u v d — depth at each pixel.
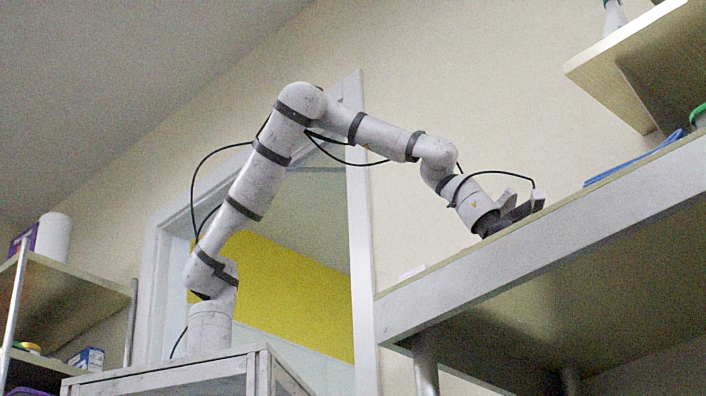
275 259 4.789
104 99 3.584
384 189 2.565
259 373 1.695
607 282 1.562
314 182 4.429
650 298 1.614
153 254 3.321
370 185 2.615
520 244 1.399
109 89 3.539
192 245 4.419
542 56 2.323
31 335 3.483
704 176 1.219
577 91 2.195
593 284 1.565
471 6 2.597
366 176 2.627
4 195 4.067
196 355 1.757
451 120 2.475
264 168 2.004
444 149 1.939
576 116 2.168
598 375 1.866
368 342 2.355
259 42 3.368
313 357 4.671
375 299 1.581
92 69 3.447
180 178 3.424
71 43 3.334
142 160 3.705
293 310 4.721
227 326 1.991
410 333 1.510
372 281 2.440
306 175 4.380
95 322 3.421
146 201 3.547
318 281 4.954
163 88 3.547
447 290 1.470
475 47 2.519
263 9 3.238
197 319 1.981
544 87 2.277
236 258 4.591
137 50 3.376
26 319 3.381
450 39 2.608
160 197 3.479
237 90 3.369
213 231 2.037
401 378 2.249
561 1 2.349
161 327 3.189
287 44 3.240
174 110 3.654
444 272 1.490
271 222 4.692
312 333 4.748
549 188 2.143
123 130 3.740
